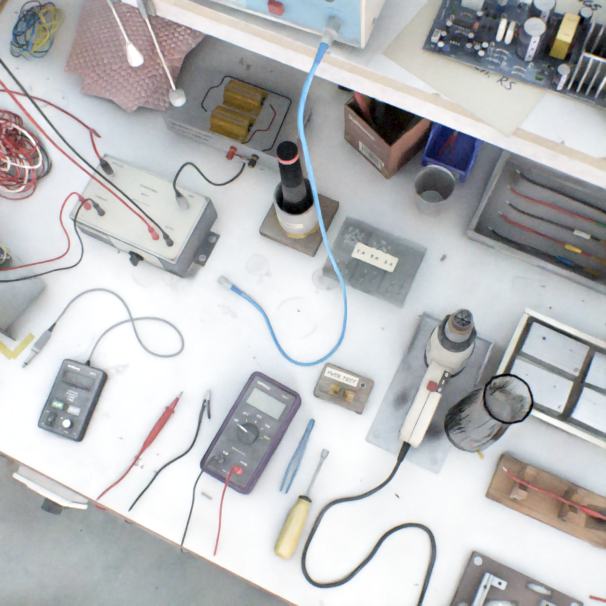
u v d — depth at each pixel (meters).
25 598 2.049
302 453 1.269
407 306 1.331
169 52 1.442
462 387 1.286
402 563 1.224
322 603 1.216
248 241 1.380
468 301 1.326
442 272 1.342
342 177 1.400
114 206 1.334
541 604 1.171
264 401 1.270
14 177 1.418
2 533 2.097
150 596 2.031
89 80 1.457
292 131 1.386
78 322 1.361
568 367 1.253
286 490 1.256
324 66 0.844
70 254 1.395
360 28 0.761
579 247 1.334
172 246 1.309
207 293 1.360
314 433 1.285
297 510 1.229
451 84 0.787
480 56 0.777
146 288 1.369
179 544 1.253
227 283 1.349
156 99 1.452
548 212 1.354
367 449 1.273
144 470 1.287
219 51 1.484
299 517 1.225
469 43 0.785
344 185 1.396
